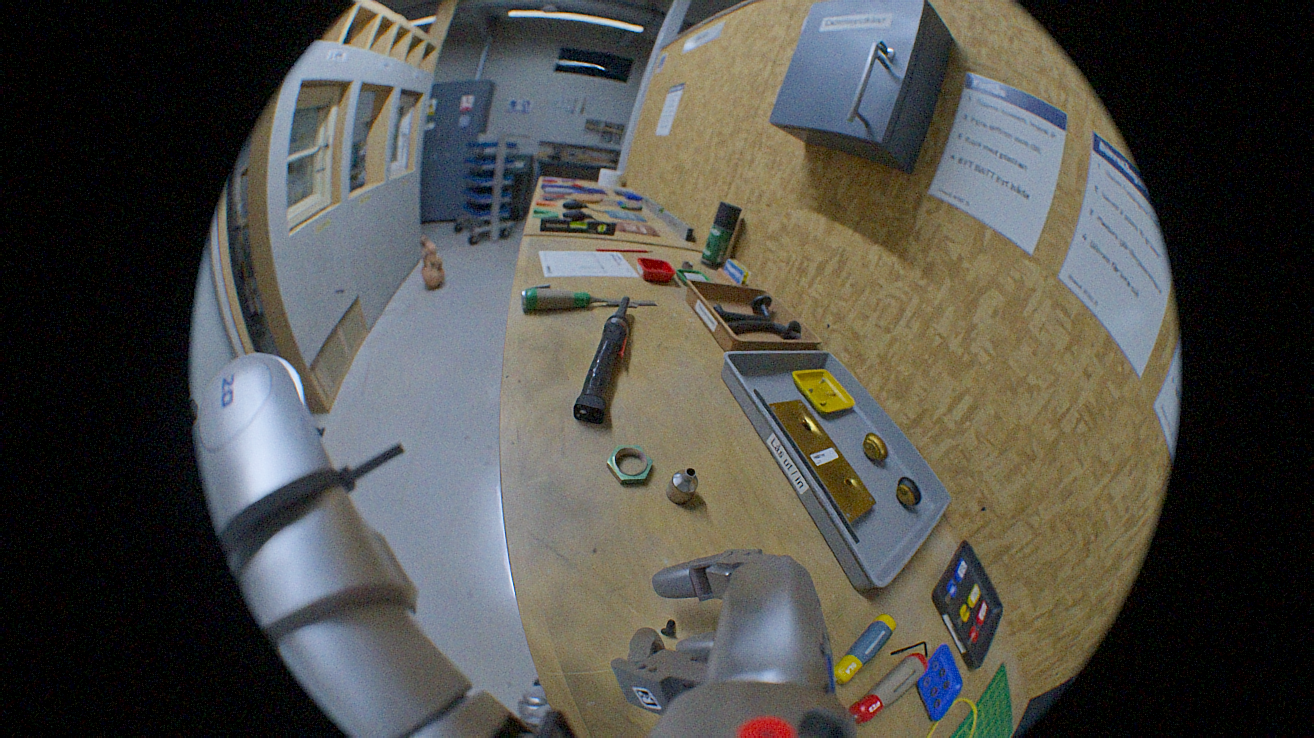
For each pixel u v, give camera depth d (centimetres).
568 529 22.6
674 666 8.5
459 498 89.0
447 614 55.6
